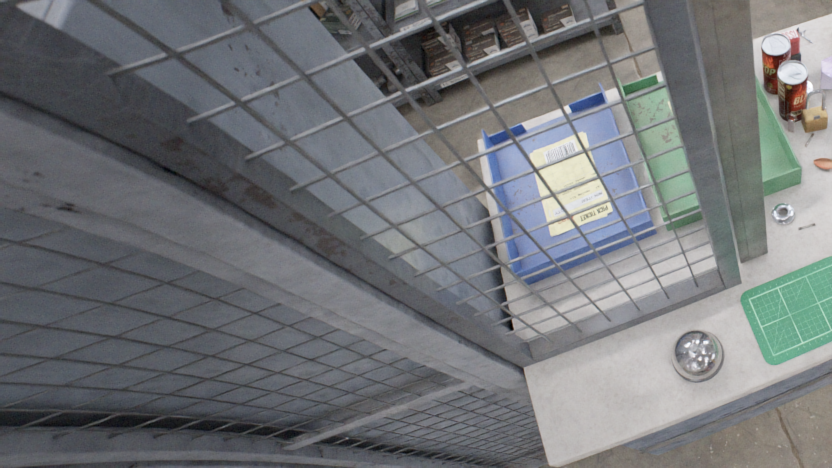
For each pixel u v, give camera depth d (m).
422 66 2.475
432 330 0.661
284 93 0.522
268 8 0.535
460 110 2.461
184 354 0.587
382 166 0.701
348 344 0.722
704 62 0.537
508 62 2.581
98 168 0.307
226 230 0.390
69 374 0.537
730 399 0.890
